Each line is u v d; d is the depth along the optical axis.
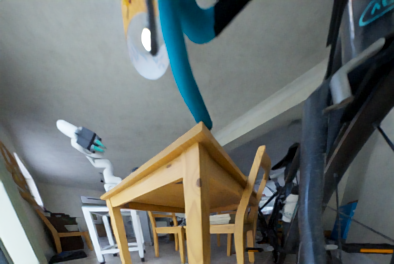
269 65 1.040
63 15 0.744
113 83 1.105
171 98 1.263
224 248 1.538
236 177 0.490
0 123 1.393
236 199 0.958
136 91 1.180
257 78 1.130
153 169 0.382
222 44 0.903
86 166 2.498
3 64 0.942
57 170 2.591
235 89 1.213
